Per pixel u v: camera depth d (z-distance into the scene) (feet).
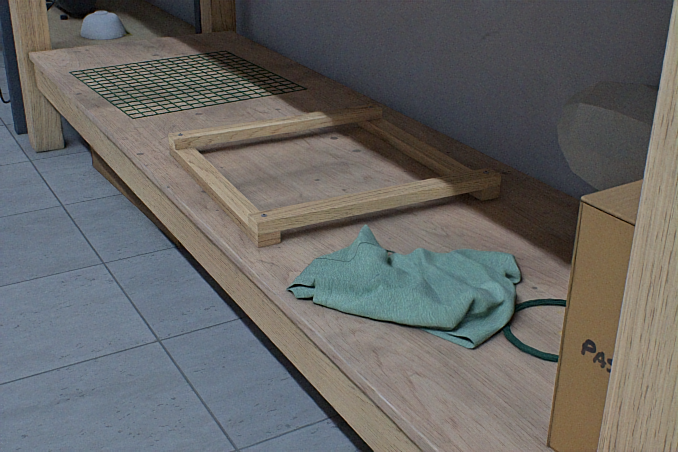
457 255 3.408
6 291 4.943
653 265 1.594
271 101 5.562
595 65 4.147
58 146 7.025
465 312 3.058
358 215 3.987
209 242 3.957
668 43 1.465
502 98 4.785
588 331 2.288
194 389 4.120
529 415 2.664
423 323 3.063
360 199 3.856
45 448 3.725
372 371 2.866
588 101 3.664
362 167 4.533
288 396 4.079
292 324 3.314
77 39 7.699
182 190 4.229
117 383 4.156
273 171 4.468
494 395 2.755
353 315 3.187
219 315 4.732
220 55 6.612
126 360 4.332
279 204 4.089
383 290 3.224
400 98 5.668
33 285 5.009
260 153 4.704
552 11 4.320
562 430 2.465
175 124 5.128
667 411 1.637
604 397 2.289
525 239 3.779
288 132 4.840
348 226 3.878
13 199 6.119
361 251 3.485
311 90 5.796
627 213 2.110
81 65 6.304
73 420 3.899
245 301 3.707
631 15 3.900
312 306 3.242
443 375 2.850
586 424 2.373
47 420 3.897
